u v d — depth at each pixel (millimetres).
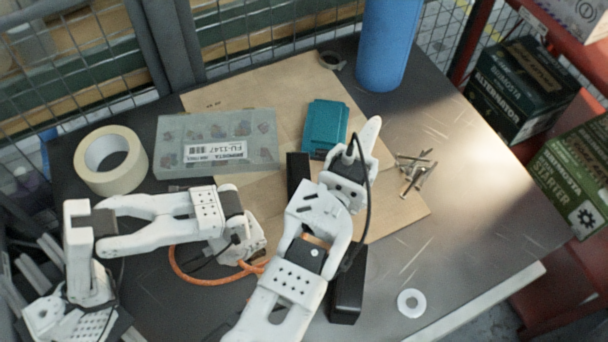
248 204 690
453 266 644
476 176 730
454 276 636
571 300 1396
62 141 755
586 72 834
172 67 784
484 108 1241
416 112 802
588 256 1042
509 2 956
